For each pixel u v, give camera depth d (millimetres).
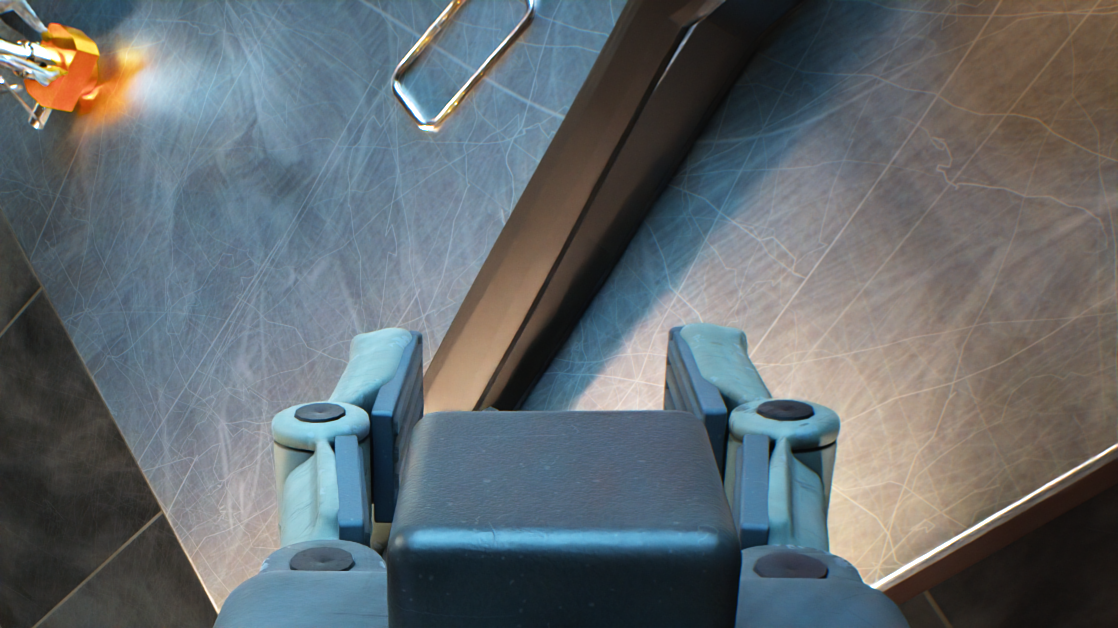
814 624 151
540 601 129
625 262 468
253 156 554
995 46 396
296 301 550
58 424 1831
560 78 474
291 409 230
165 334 592
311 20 530
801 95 429
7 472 1900
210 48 560
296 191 544
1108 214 385
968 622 1204
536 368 486
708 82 439
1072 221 390
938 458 418
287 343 555
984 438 410
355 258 531
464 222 502
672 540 125
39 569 1885
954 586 1207
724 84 437
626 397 474
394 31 510
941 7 403
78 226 614
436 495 136
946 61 404
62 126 613
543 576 127
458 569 129
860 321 426
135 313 600
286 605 164
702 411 221
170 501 601
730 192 445
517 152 487
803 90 428
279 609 163
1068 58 386
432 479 139
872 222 421
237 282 566
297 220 545
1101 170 384
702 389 228
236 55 553
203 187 570
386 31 512
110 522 1796
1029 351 400
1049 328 396
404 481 142
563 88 474
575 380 484
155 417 601
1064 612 1159
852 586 159
